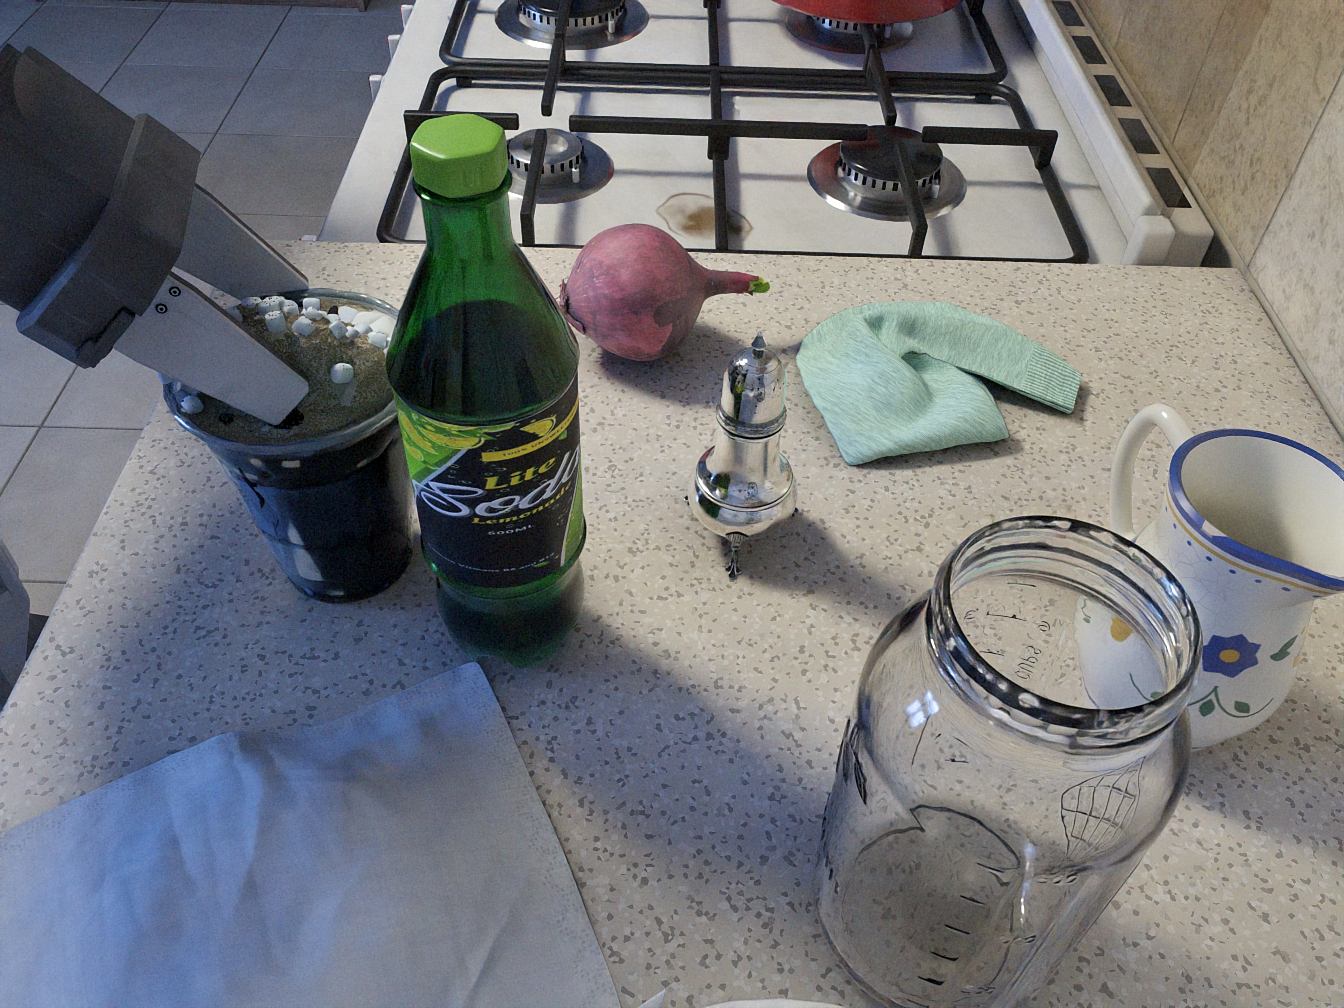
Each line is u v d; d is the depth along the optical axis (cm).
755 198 80.3
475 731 43.6
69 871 38.5
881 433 55.2
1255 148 67.5
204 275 44.0
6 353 198.6
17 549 167.0
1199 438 39.3
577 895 39.1
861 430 55.3
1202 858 41.2
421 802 39.2
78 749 43.1
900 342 57.9
